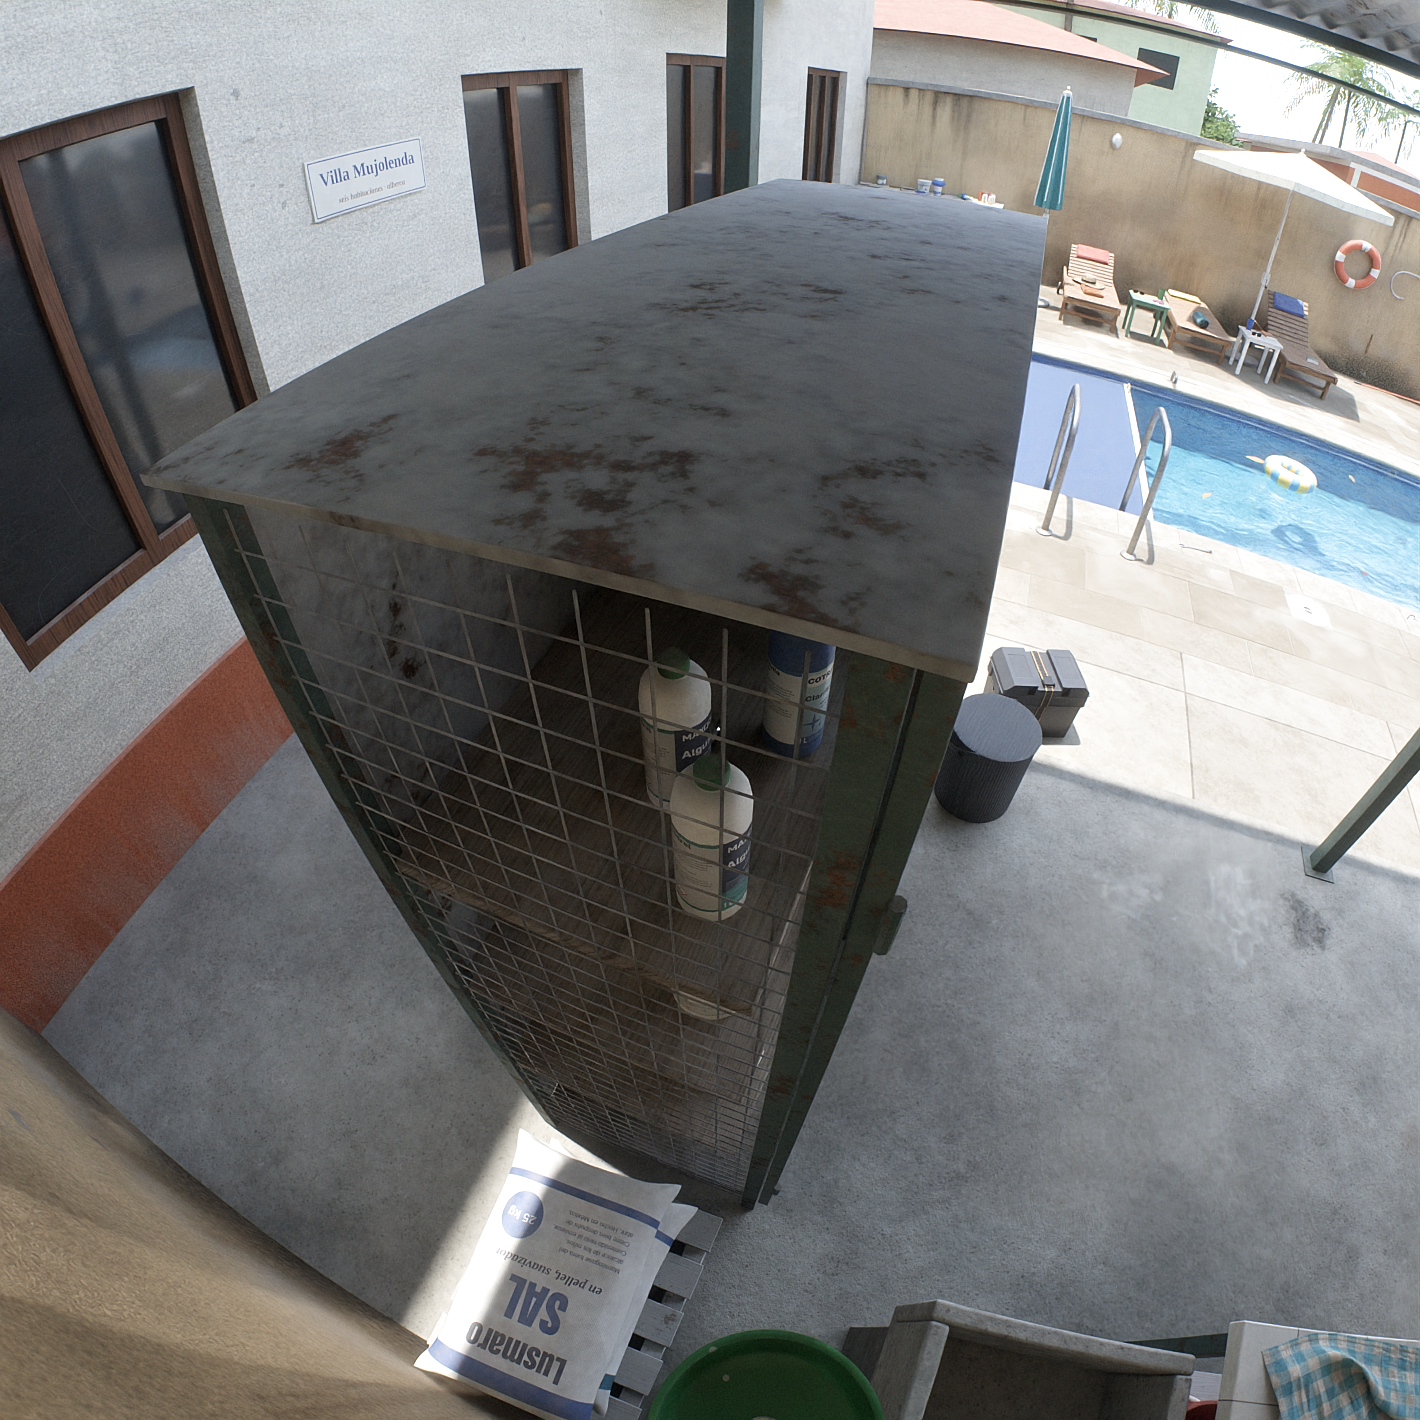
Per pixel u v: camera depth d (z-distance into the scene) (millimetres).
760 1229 1685
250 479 479
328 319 2363
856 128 7578
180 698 2246
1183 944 2235
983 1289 1559
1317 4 886
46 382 1565
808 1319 1526
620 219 3915
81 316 1590
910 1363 907
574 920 879
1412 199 5695
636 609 1289
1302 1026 1996
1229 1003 2076
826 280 833
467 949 1216
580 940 861
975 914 2336
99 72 1213
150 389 1907
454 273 2882
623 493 449
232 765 2540
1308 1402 699
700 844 762
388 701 868
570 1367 1130
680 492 451
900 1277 1593
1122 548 3896
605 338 659
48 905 1849
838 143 7285
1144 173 6925
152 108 1462
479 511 435
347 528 721
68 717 1848
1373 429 6004
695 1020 1175
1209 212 6898
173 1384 510
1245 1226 1592
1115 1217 1659
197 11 1357
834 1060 2008
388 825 893
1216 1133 1791
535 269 873
